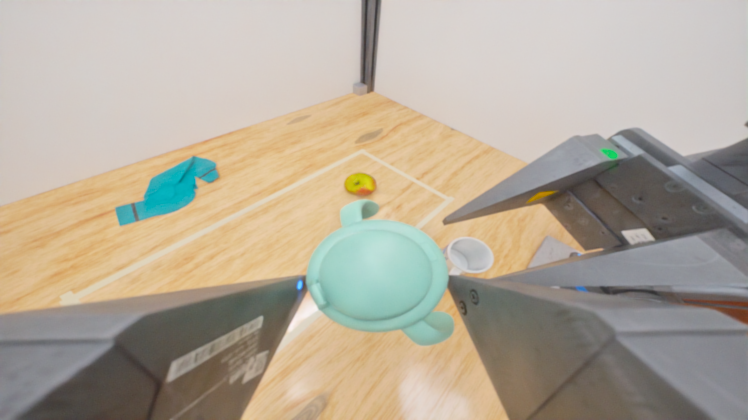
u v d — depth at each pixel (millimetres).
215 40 429
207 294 56
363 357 336
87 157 427
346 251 105
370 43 643
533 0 419
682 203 99
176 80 433
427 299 107
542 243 502
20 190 398
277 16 469
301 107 687
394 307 97
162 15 360
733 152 92
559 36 435
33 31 295
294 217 462
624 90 441
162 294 56
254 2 426
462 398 323
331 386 311
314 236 443
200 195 463
